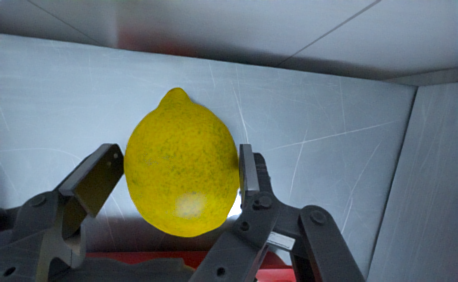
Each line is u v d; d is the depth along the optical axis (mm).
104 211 165
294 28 122
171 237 176
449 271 141
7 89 139
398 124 178
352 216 193
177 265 55
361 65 187
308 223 64
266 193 75
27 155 150
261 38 143
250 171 87
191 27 136
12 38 134
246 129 164
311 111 167
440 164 151
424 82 192
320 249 57
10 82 139
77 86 144
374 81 168
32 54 137
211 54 198
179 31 145
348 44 139
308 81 162
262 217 66
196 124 101
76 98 145
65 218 76
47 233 58
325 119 170
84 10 125
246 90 158
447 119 149
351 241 199
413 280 164
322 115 169
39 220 65
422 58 153
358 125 174
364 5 92
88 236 168
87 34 172
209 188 98
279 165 174
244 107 160
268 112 163
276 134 168
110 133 153
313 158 176
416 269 163
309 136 171
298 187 180
